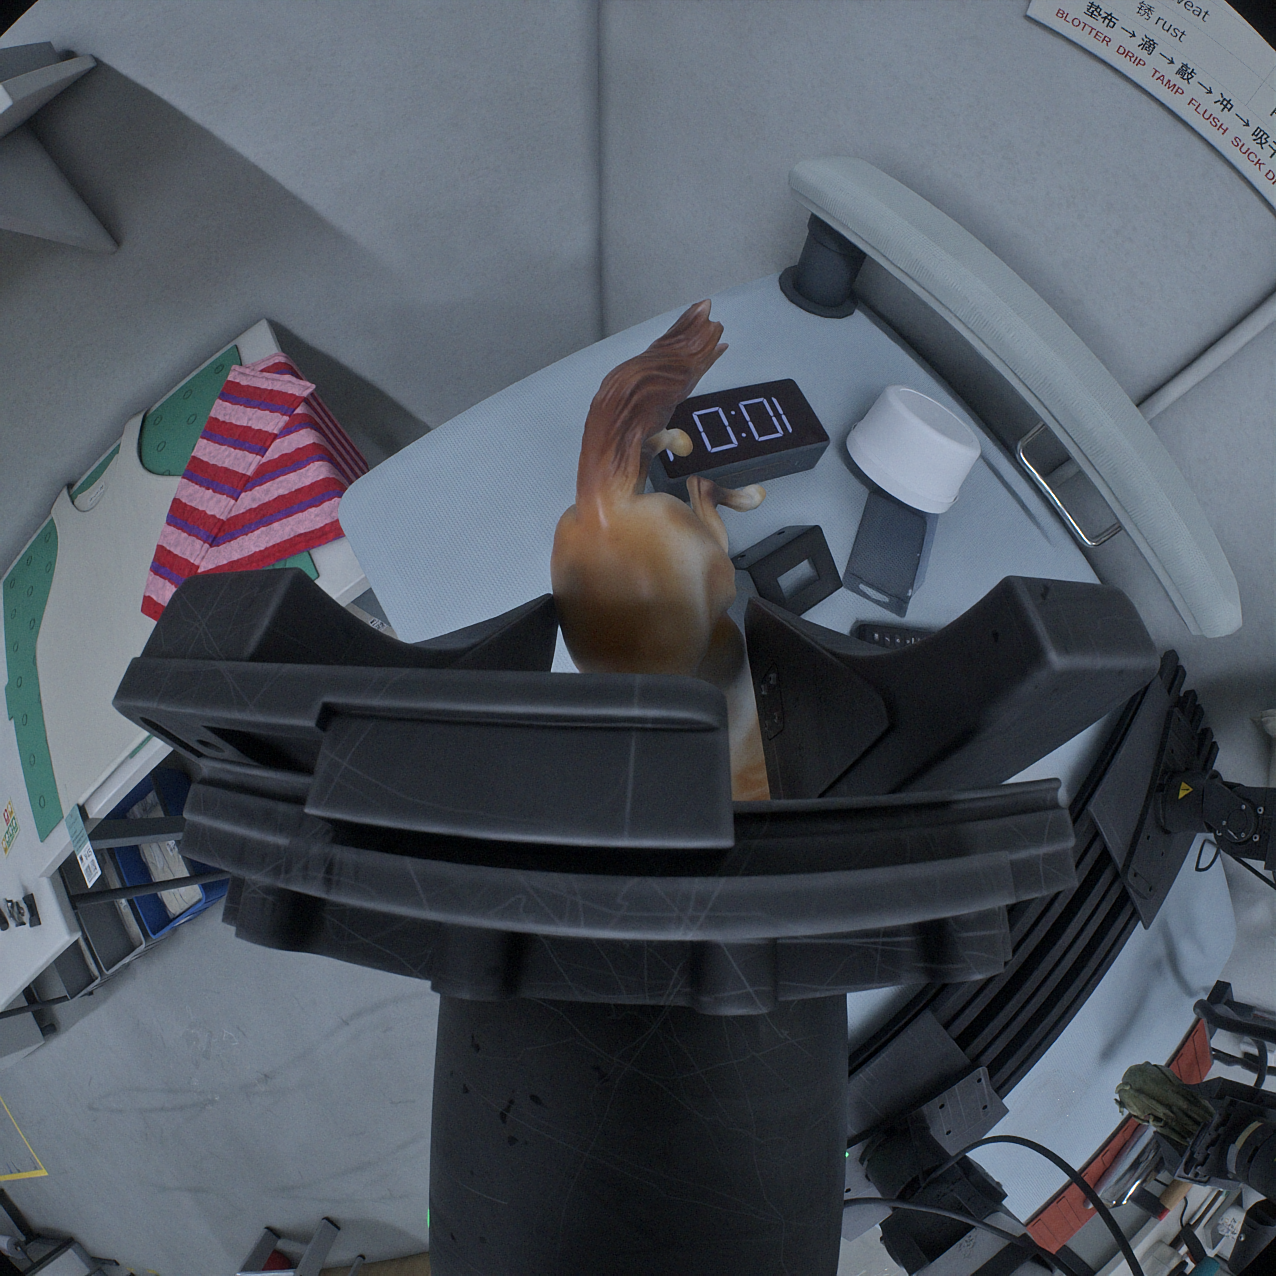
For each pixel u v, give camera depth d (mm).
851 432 407
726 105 445
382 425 1042
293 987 1056
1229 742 344
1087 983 294
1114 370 314
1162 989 314
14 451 398
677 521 132
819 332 483
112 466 534
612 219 837
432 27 337
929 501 373
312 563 503
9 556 495
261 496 517
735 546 417
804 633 101
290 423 543
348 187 517
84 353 407
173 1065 919
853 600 409
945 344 484
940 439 336
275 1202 807
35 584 484
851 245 394
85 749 431
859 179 330
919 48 221
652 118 550
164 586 477
